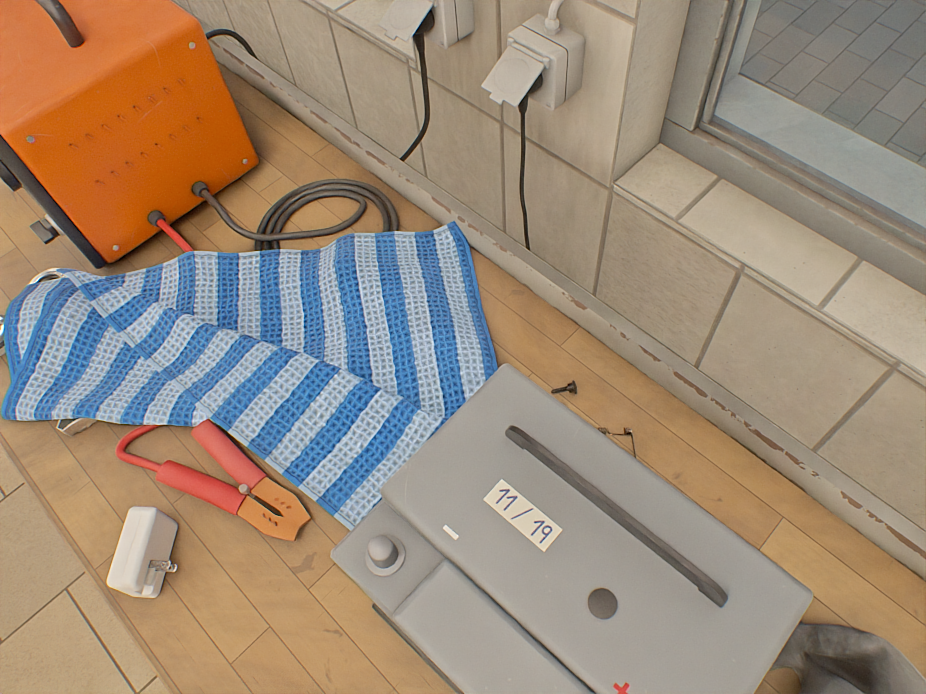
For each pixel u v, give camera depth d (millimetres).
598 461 443
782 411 950
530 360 702
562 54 746
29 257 804
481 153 1074
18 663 1314
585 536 418
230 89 949
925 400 747
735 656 379
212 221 821
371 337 709
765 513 609
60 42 666
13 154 624
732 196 868
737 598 395
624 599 398
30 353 692
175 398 677
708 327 947
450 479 441
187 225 819
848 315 768
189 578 601
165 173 752
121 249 767
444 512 429
